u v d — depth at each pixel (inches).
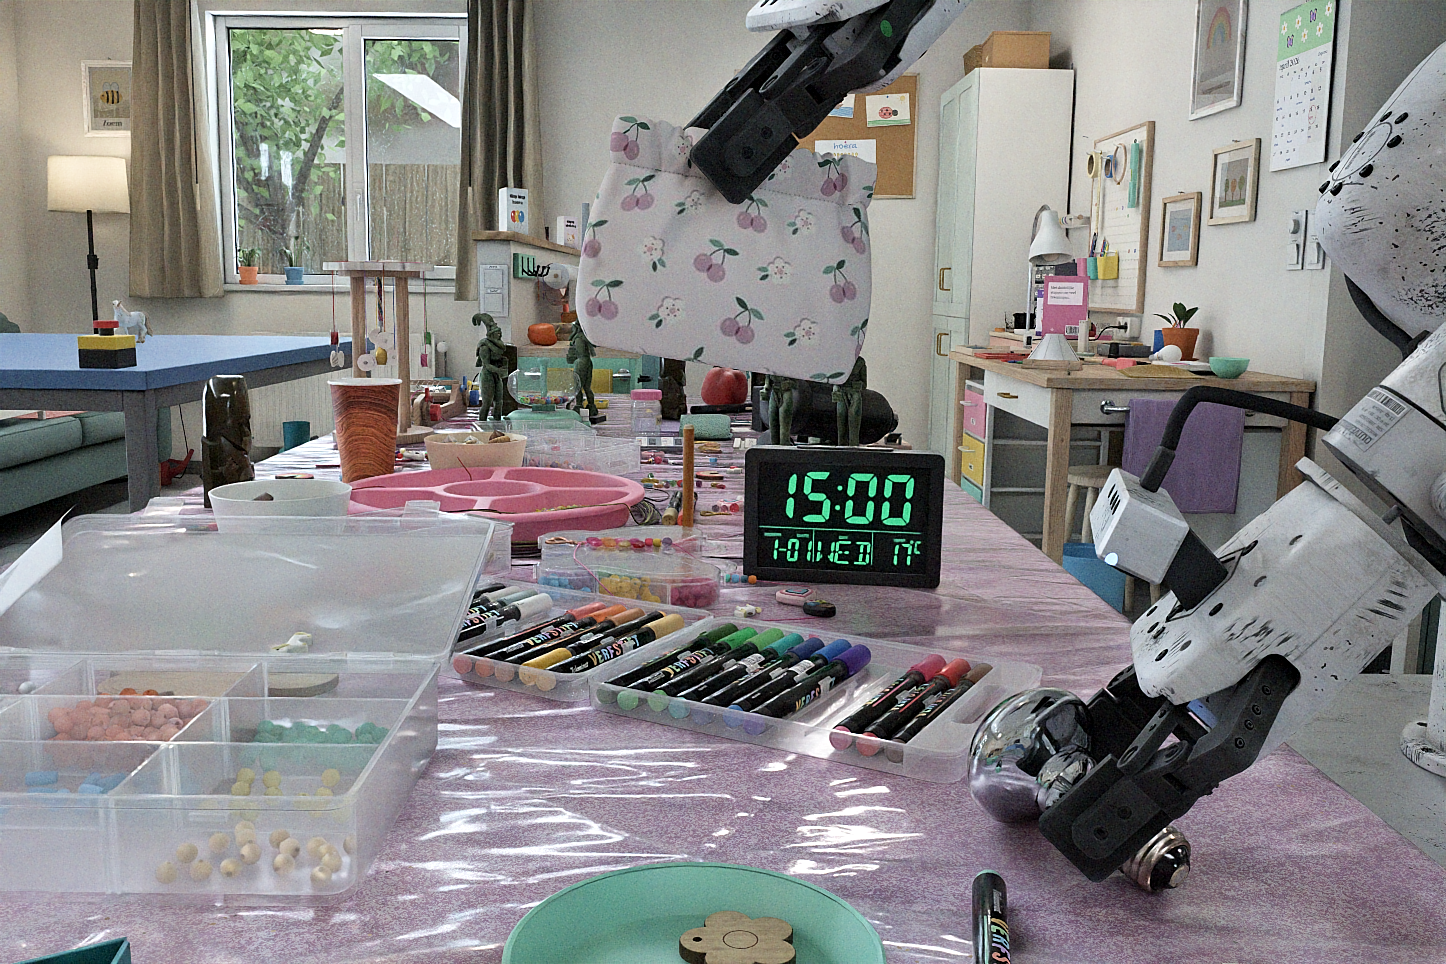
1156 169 168.34
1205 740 16.62
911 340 243.13
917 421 245.63
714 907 17.30
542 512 41.70
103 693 23.42
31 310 239.22
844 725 23.71
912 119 236.25
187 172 232.78
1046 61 205.79
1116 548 17.54
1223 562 19.24
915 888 18.39
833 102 20.53
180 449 243.94
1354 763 31.86
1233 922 17.46
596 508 42.75
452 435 55.24
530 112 228.59
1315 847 19.86
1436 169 18.37
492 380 67.64
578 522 42.76
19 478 175.18
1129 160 176.38
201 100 228.24
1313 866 19.20
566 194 237.66
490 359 67.40
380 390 52.66
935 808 21.25
